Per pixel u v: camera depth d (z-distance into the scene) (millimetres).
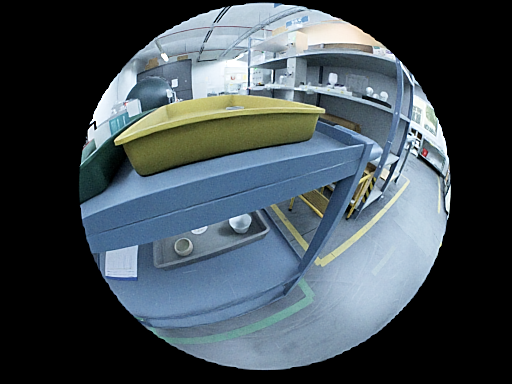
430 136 2327
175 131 99
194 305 276
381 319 419
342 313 563
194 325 408
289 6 1148
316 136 204
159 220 78
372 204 1313
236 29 2601
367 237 998
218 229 486
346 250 925
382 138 1144
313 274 801
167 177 110
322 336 460
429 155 2611
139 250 373
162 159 107
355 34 592
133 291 243
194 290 312
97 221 50
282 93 2352
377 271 746
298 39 1027
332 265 841
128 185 99
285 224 1130
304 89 1238
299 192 129
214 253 386
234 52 5212
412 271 630
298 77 1342
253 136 138
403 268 693
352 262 841
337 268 819
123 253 336
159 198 71
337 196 202
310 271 819
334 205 211
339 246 956
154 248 348
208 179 81
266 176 100
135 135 78
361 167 162
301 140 173
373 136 1233
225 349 397
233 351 392
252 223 514
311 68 1582
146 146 92
